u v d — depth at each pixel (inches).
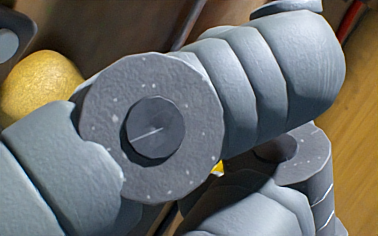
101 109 2.64
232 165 3.49
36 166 2.54
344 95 33.22
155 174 2.70
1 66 11.82
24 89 12.14
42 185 2.54
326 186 3.46
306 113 3.10
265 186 3.29
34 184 2.55
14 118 12.19
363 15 33.38
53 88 12.27
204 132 2.78
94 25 14.39
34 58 12.49
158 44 17.31
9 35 11.15
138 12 15.47
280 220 3.15
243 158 3.52
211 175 6.00
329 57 3.07
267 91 2.92
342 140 33.43
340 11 28.81
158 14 16.27
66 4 13.14
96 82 2.64
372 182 32.84
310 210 3.34
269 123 3.00
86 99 2.62
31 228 2.49
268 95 2.93
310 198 3.39
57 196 2.54
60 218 2.56
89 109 2.62
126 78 2.68
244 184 3.33
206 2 17.94
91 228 2.62
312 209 3.45
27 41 11.94
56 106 2.68
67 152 2.58
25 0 12.11
